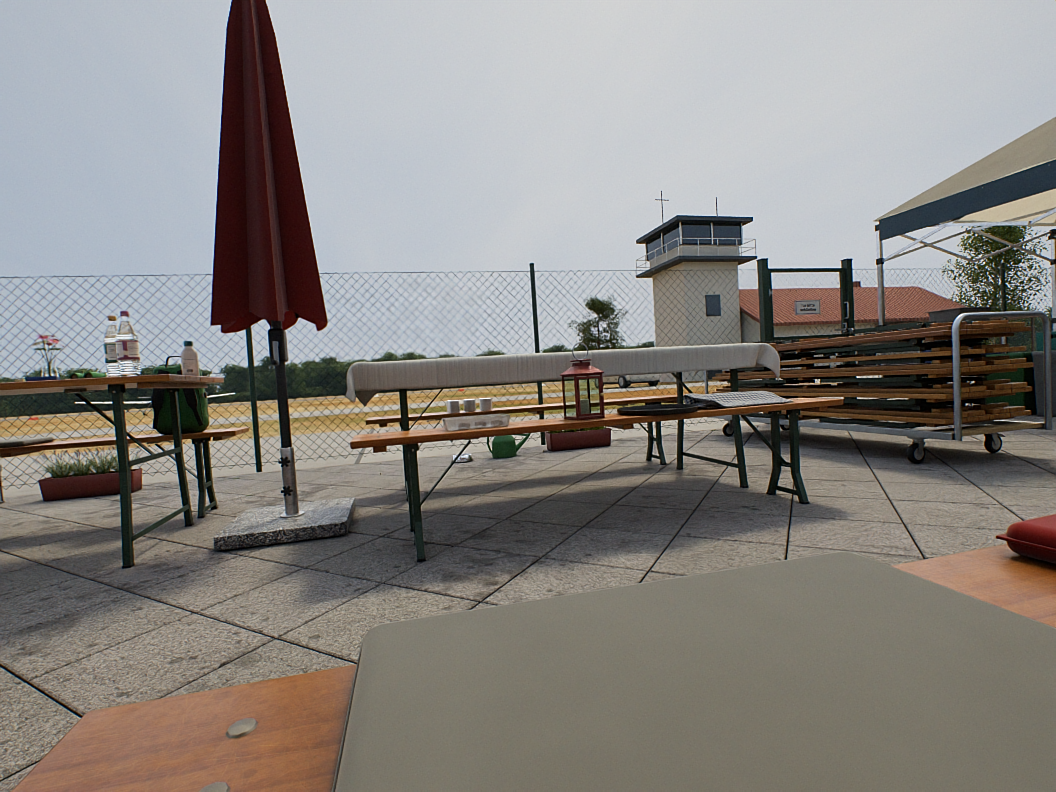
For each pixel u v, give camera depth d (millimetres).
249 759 252
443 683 257
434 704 240
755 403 2296
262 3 2354
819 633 281
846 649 264
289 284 2343
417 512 1946
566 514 2443
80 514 3119
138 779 243
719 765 192
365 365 2210
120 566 2063
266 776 240
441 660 278
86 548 2355
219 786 234
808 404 2325
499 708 234
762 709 222
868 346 3382
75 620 1561
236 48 2310
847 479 2787
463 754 206
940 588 325
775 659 259
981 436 3908
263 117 2280
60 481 3641
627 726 217
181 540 2397
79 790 237
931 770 182
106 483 3716
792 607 313
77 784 241
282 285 2309
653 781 186
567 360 2437
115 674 1233
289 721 280
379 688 256
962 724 204
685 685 243
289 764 247
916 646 262
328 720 279
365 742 217
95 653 1352
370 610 1513
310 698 301
